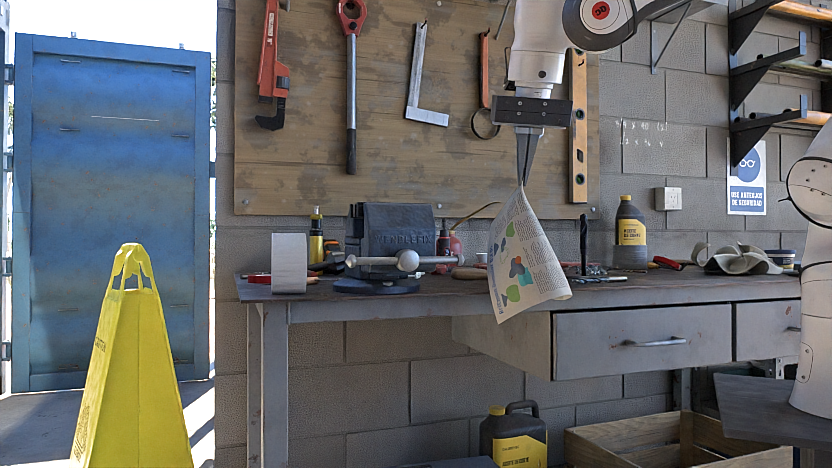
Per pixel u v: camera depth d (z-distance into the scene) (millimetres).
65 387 3406
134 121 3576
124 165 3539
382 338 1622
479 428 1563
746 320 1209
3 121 3353
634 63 1950
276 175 1506
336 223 1580
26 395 3326
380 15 1612
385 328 1626
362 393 1600
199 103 3692
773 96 2184
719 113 2084
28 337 3343
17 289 3326
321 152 1549
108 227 3533
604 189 1899
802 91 2242
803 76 2199
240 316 1487
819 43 2281
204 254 3693
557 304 1049
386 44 1617
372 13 1604
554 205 1806
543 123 893
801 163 744
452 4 1690
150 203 3619
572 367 1054
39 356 3365
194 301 3668
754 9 2000
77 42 3450
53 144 3404
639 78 1956
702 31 2059
